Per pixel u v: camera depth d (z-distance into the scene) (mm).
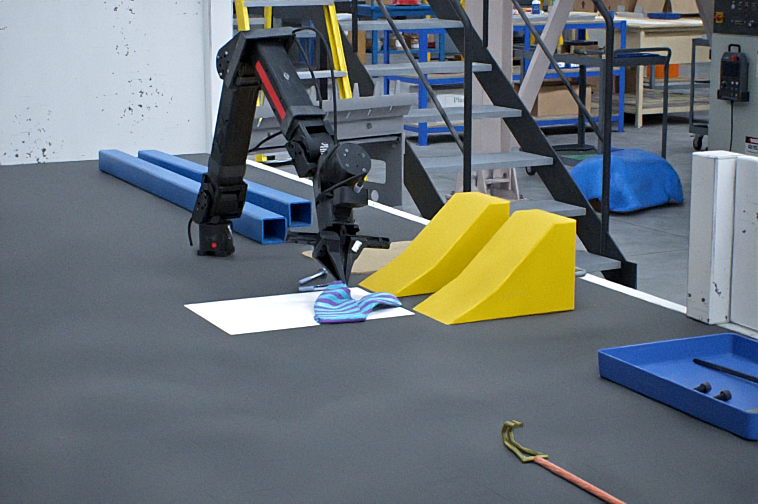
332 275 2513
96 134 4153
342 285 2484
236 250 2941
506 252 2451
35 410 1942
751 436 1815
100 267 2790
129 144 4196
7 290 2607
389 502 1623
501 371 2115
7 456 1769
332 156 2520
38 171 3948
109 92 4149
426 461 1751
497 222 2609
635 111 13289
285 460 1755
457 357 2186
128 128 4187
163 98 4214
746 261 2325
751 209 2305
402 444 1810
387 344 2257
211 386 2046
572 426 1876
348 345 2252
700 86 15627
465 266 2597
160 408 1950
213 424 1885
